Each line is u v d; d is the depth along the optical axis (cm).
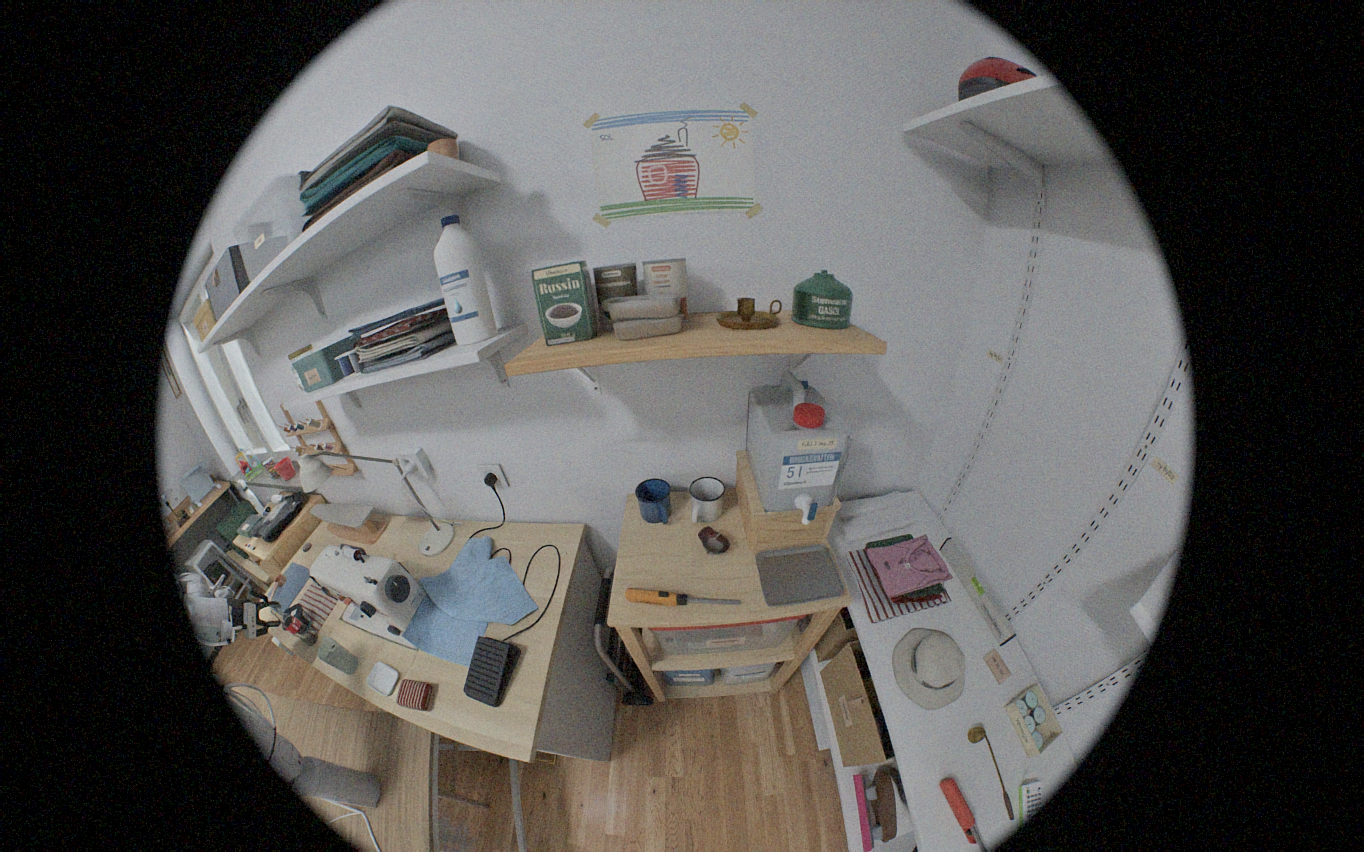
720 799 65.4
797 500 55.0
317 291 48.8
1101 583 21.5
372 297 53.1
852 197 45.9
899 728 33.6
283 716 27.7
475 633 58.9
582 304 43.9
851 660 59.3
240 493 104.9
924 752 28.3
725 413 72.6
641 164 44.3
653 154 43.3
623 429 74.8
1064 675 22.9
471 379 66.8
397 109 21.3
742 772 73.2
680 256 54.1
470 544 82.8
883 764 47.6
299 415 70.2
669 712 95.8
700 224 50.7
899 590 51.6
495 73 30.8
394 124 22.5
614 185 46.3
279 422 71.4
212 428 78.3
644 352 40.9
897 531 72.4
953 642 39.9
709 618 52.7
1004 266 42.3
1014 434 47.2
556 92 35.2
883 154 40.0
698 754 80.8
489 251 51.5
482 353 44.9
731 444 77.3
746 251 53.3
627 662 103.9
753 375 67.4
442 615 60.8
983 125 21.6
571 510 90.2
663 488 77.3
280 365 58.7
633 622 52.8
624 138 41.4
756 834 52.7
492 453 78.8
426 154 24.9
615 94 36.4
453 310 45.6
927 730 31.4
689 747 83.3
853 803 40.9
